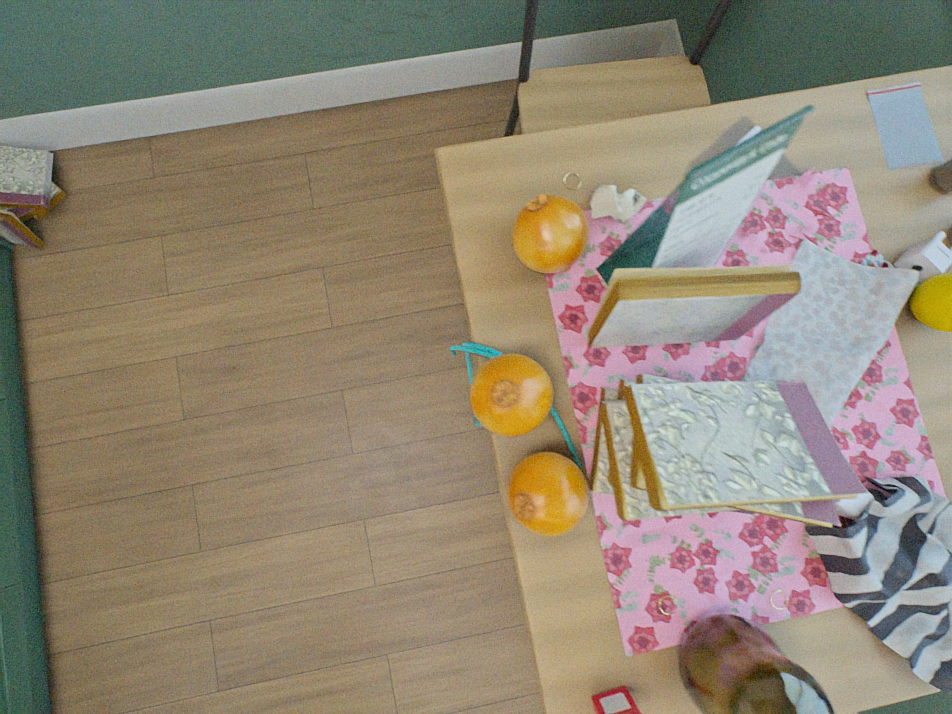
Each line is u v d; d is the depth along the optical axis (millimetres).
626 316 403
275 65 1111
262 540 1145
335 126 1276
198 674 1105
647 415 358
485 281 479
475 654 1132
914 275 467
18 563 1048
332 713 1105
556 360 473
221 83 1133
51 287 1198
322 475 1168
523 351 472
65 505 1138
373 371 1203
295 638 1122
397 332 1216
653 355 476
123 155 1245
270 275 1222
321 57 1114
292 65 1121
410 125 1284
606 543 453
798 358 471
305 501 1160
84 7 893
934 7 630
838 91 519
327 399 1190
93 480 1147
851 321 479
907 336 489
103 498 1143
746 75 999
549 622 443
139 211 1229
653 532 455
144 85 1096
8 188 1153
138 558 1130
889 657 450
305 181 1255
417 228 1250
